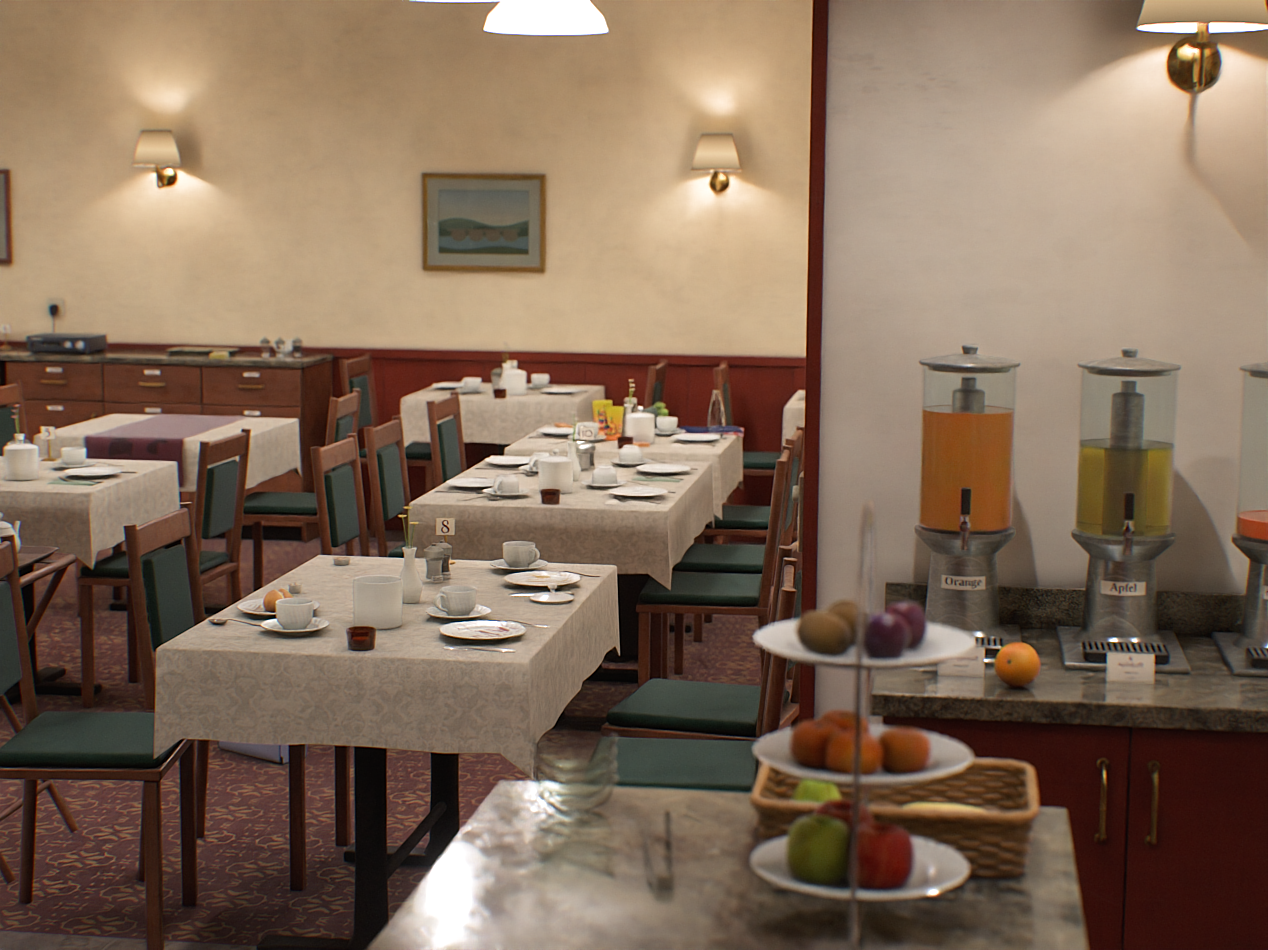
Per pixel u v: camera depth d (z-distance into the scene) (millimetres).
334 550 10595
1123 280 4274
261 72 11007
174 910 5400
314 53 10956
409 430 10255
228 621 5089
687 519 7342
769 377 10829
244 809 6264
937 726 3796
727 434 8893
